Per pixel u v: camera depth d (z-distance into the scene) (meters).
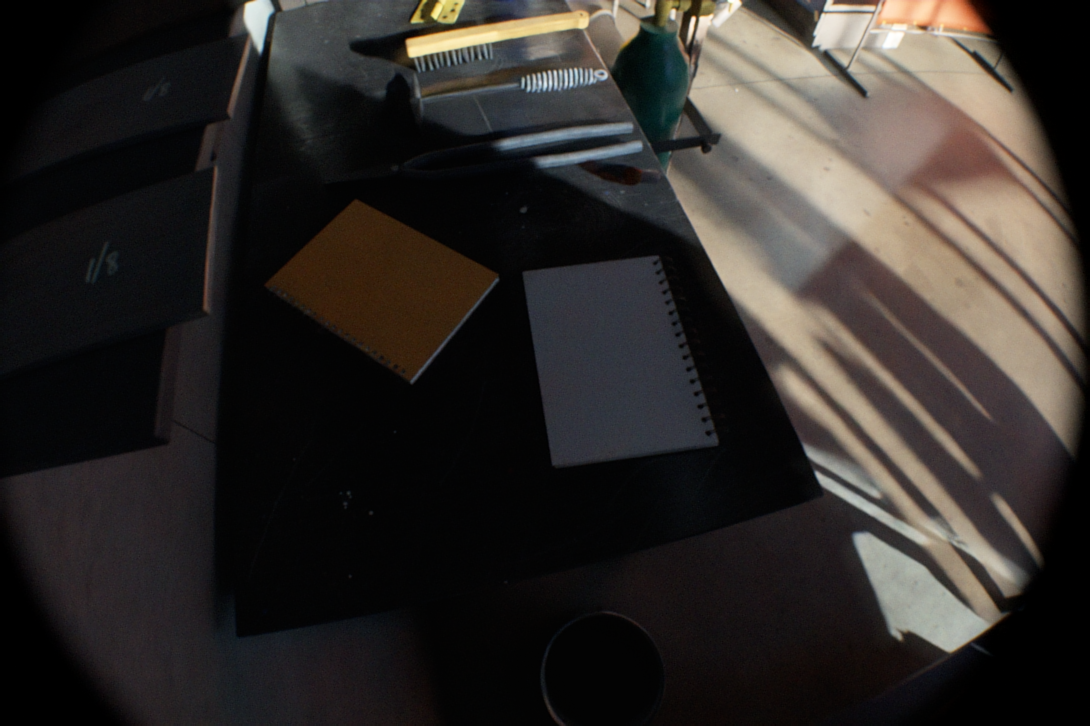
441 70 0.711
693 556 1.210
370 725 0.632
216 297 0.511
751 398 0.455
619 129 0.622
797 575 1.176
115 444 0.094
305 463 0.436
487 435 0.445
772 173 1.837
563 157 0.595
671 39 0.935
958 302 1.546
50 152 0.138
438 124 0.650
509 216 0.568
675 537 0.399
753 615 1.138
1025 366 1.422
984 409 1.360
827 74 2.162
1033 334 1.478
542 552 0.397
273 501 0.420
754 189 1.797
